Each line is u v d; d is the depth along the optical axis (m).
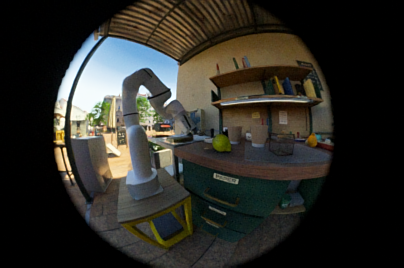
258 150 0.234
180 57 1.210
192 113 1.021
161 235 0.143
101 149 0.570
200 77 1.063
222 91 0.854
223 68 0.795
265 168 0.117
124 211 0.078
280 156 0.132
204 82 1.021
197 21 0.342
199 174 0.272
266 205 0.092
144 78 0.203
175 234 0.188
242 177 0.167
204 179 0.257
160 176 0.334
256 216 0.102
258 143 0.274
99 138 0.547
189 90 1.232
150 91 0.255
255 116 0.592
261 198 0.113
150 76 0.213
